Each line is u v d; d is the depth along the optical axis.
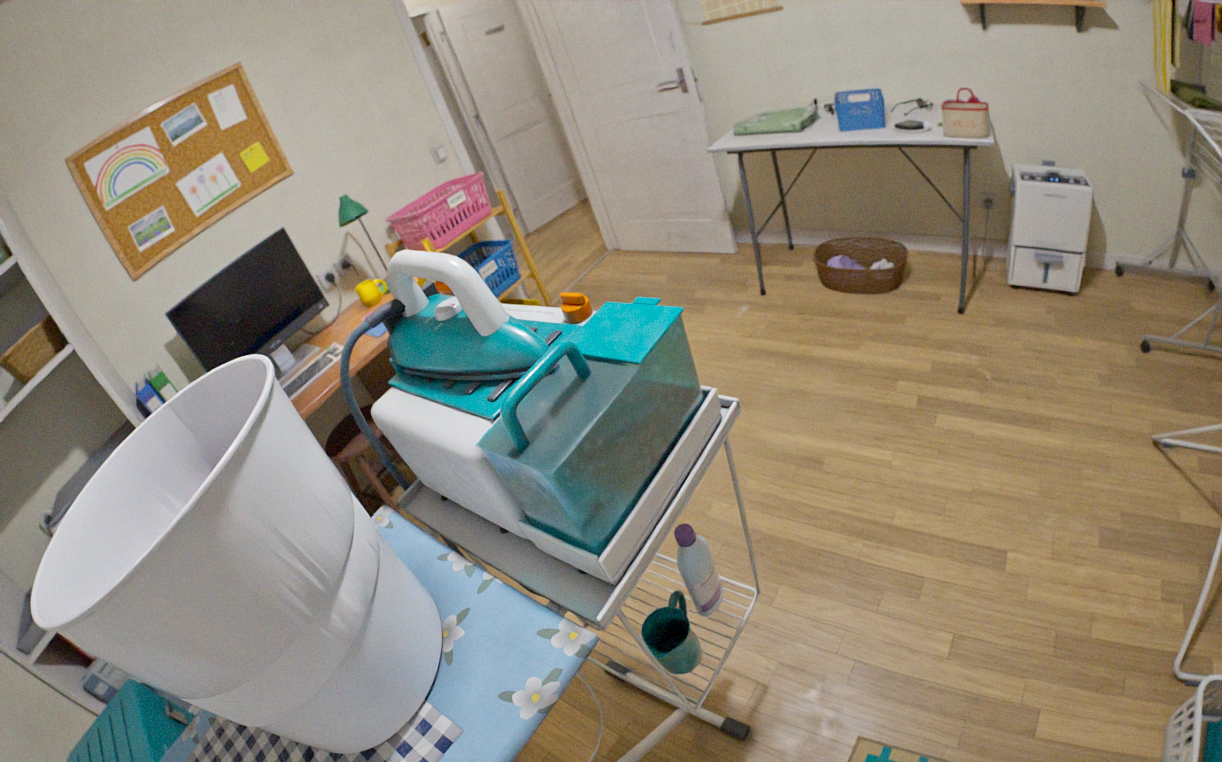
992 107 1.684
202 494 0.228
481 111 3.632
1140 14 1.020
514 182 4.026
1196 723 0.441
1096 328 1.520
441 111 2.161
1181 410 1.098
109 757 0.548
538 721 0.388
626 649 1.278
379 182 2.002
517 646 0.437
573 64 2.575
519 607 0.472
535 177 4.162
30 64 0.761
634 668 1.226
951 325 1.841
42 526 1.011
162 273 1.345
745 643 1.191
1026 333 1.653
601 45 2.394
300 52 1.572
